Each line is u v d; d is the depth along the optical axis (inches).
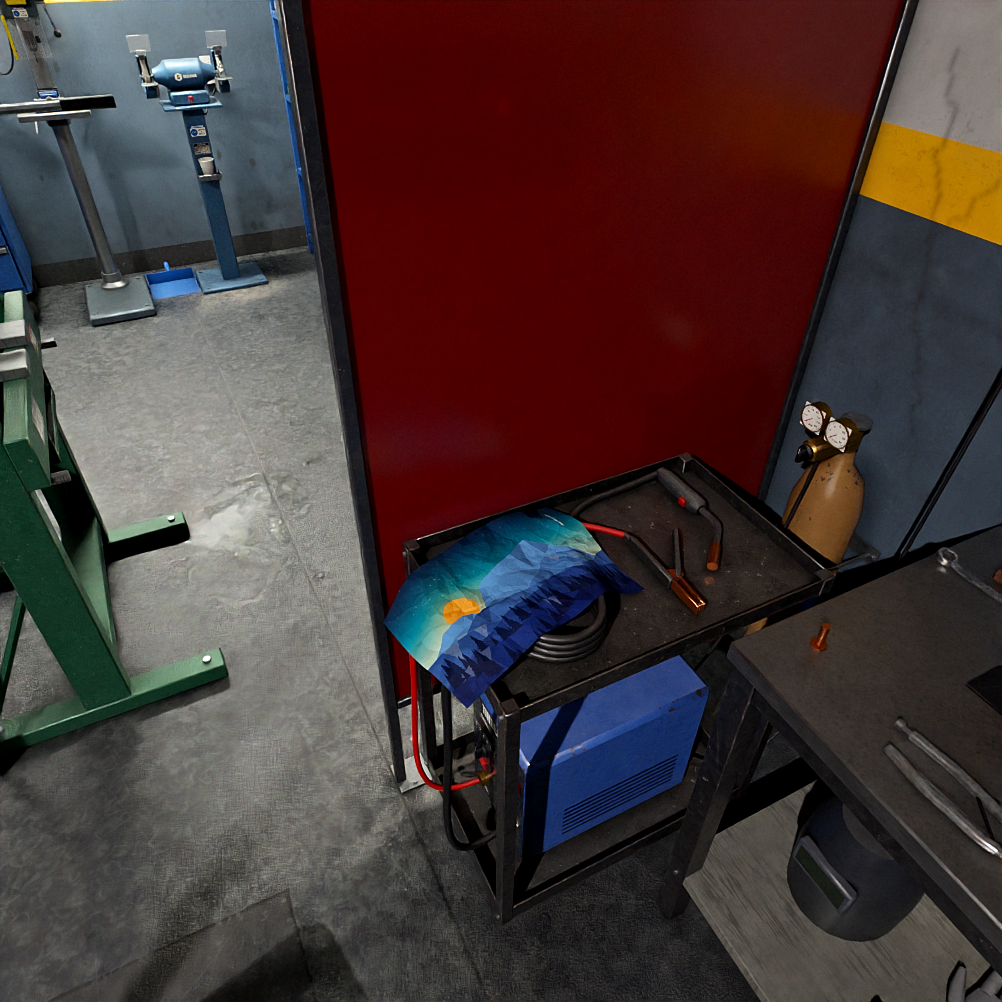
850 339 57.81
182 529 98.09
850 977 52.10
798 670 40.56
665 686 58.12
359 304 41.54
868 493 60.47
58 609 67.10
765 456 68.07
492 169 40.48
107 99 71.62
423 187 39.34
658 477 57.74
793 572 50.85
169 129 152.40
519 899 59.47
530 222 43.38
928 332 51.88
